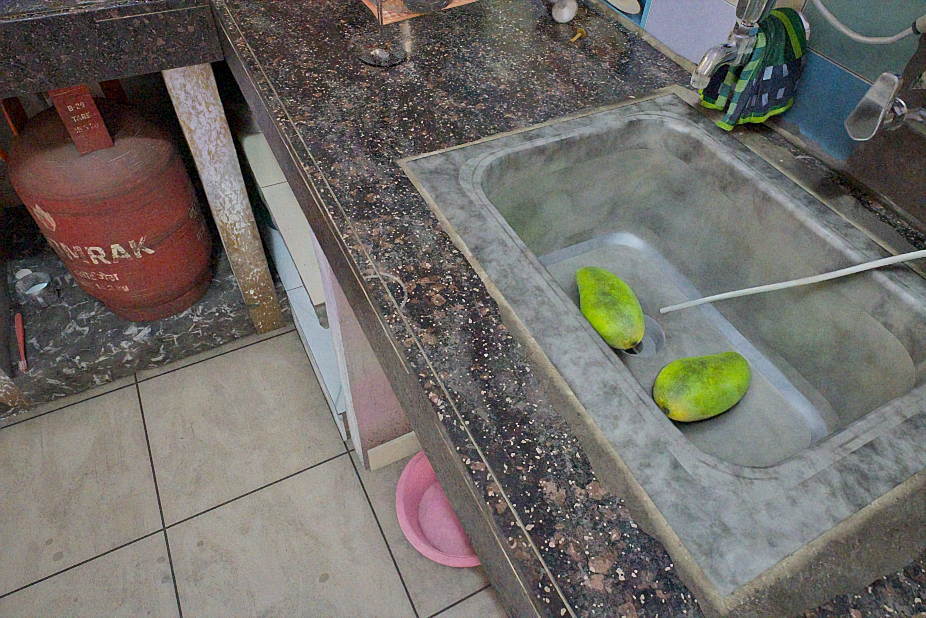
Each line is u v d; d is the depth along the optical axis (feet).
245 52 2.748
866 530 1.383
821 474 1.474
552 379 1.618
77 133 3.579
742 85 2.346
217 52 3.364
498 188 2.377
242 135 4.428
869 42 1.988
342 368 3.590
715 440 2.232
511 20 3.081
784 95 2.338
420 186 2.135
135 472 4.321
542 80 2.691
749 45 2.195
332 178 2.151
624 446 1.498
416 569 3.980
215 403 4.726
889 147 2.146
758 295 2.409
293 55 2.726
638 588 1.281
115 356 4.616
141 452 4.424
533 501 1.396
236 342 5.125
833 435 1.553
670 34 2.880
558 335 1.721
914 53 1.983
